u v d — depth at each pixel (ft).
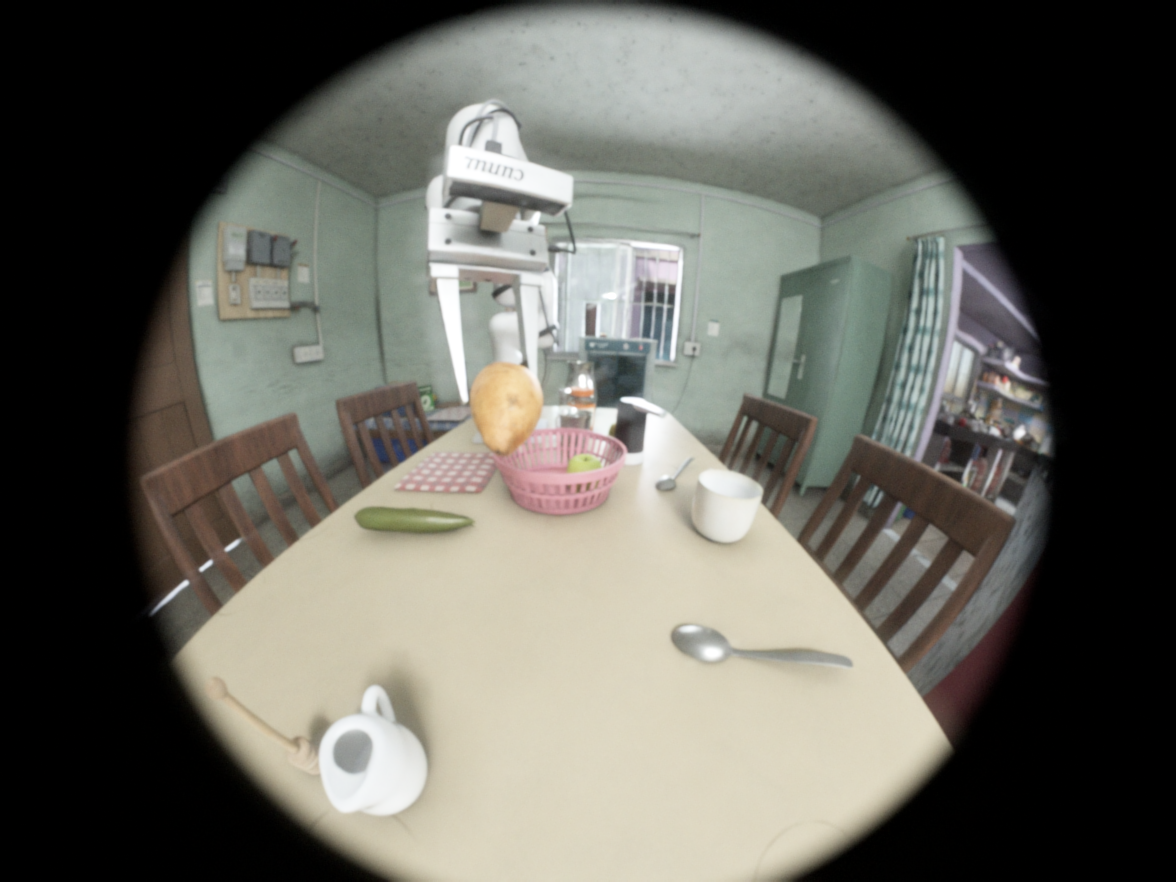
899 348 4.386
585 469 1.472
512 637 0.752
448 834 0.277
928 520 1.021
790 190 5.344
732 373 8.402
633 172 6.070
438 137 4.115
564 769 0.437
